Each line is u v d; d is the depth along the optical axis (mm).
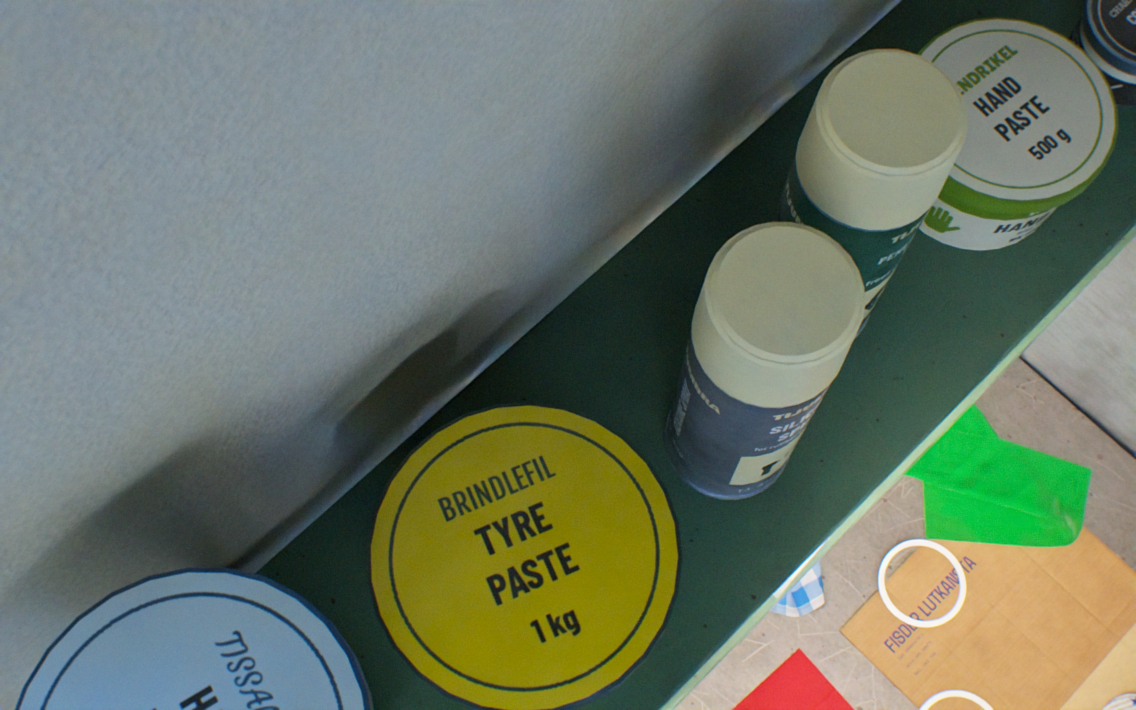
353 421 670
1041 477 1612
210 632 472
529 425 600
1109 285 1474
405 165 511
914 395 716
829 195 572
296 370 573
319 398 615
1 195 351
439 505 586
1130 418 1623
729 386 547
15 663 576
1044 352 1671
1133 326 1491
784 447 623
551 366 721
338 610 674
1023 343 1070
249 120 411
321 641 471
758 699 1521
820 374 528
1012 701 1518
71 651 470
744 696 1522
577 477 591
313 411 621
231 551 674
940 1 807
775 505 694
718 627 671
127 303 435
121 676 467
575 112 596
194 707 463
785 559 684
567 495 588
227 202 436
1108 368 1586
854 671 1533
